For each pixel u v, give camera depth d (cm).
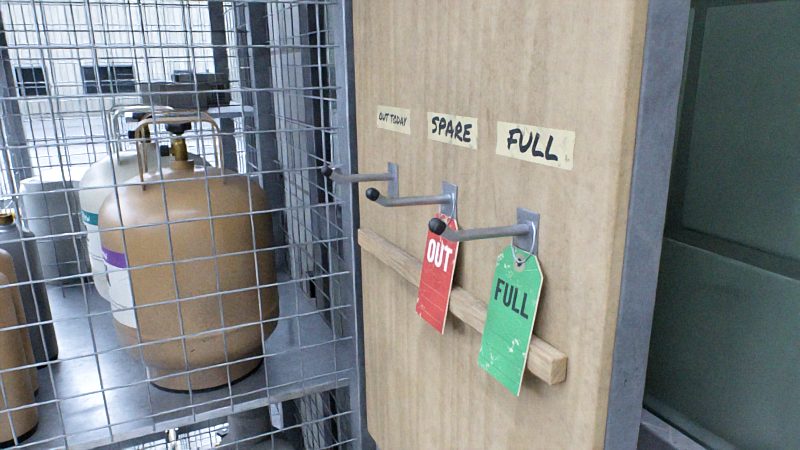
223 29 168.9
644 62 31.0
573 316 37.2
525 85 38.5
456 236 37.5
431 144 51.8
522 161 39.9
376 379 74.1
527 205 40.1
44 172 132.5
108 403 80.8
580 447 38.3
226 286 77.6
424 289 53.1
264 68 121.6
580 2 32.9
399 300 63.5
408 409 65.4
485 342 44.1
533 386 42.3
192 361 78.5
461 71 45.6
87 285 125.6
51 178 126.6
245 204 78.8
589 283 35.4
